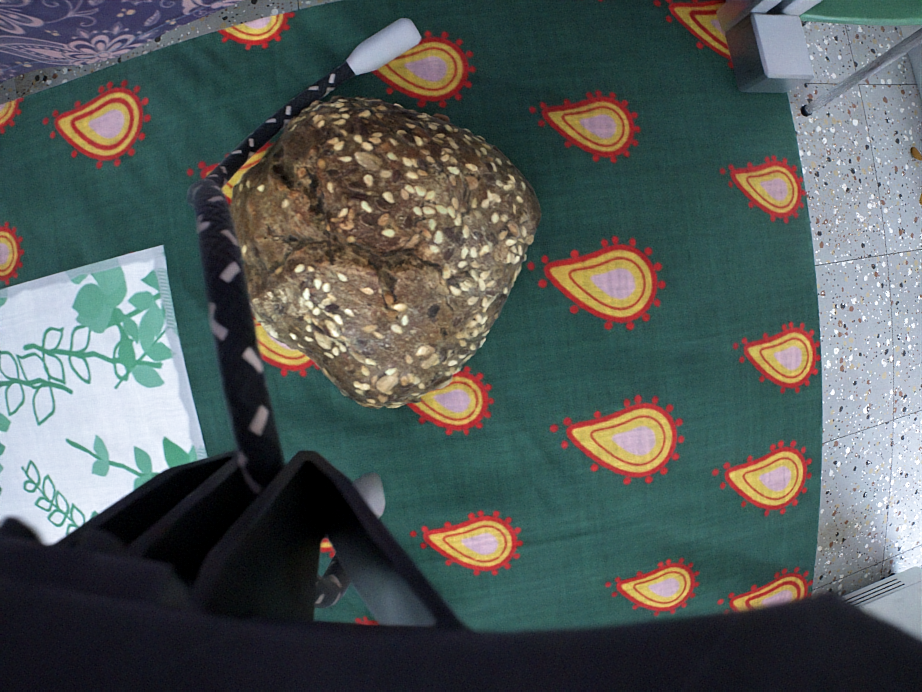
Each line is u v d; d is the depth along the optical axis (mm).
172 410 229
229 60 211
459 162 191
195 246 221
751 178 229
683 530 249
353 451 236
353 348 200
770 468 247
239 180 207
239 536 58
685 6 217
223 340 81
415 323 198
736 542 251
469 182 190
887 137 1054
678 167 227
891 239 1086
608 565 249
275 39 211
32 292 218
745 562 253
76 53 193
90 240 218
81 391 226
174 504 79
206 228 91
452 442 237
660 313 235
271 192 191
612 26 217
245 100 214
